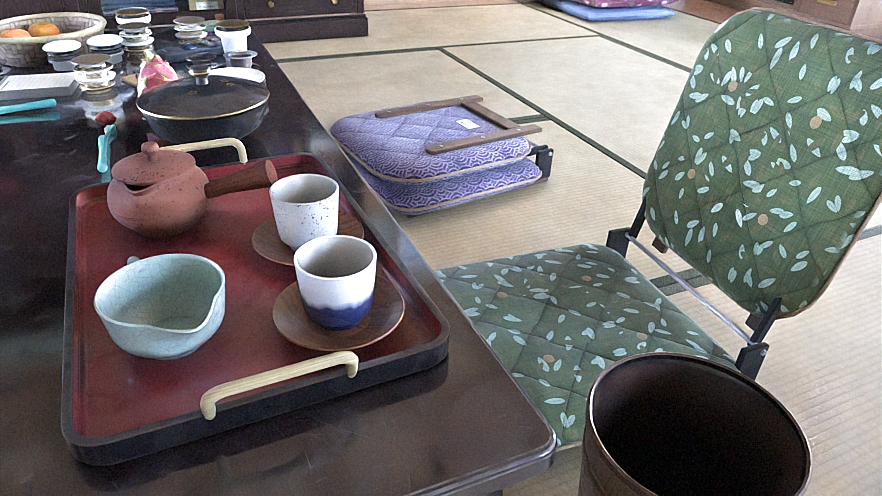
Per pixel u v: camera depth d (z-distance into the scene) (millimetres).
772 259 968
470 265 1204
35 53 1258
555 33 3190
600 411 705
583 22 3450
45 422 487
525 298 1110
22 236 720
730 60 1059
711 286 1292
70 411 464
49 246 704
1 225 740
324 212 652
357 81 2378
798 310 951
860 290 1299
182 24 1409
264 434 488
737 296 1035
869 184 848
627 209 1569
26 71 1259
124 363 538
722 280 1059
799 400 1017
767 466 663
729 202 1046
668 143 1187
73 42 1222
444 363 566
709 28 3474
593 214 1540
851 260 1401
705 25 3539
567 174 1733
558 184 1676
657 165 1211
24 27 1402
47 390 517
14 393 512
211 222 749
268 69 1314
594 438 606
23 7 2377
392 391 533
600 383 682
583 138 1966
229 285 642
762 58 1001
